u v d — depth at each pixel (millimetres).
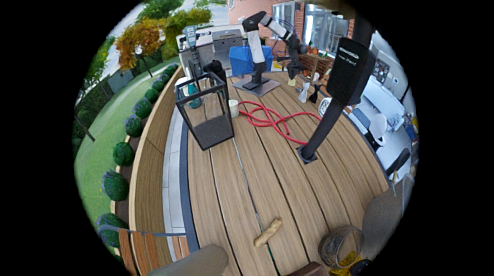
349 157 335
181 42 1453
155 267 156
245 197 294
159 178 1011
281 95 580
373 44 1322
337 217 221
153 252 207
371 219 143
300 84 683
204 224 248
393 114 1047
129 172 723
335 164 328
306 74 1883
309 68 2052
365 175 278
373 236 95
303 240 205
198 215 263
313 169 327
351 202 236
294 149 377
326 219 228
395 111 1013
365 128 1381
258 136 436
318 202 268
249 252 201
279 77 736
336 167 320
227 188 311
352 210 219
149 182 818
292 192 293
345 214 219
